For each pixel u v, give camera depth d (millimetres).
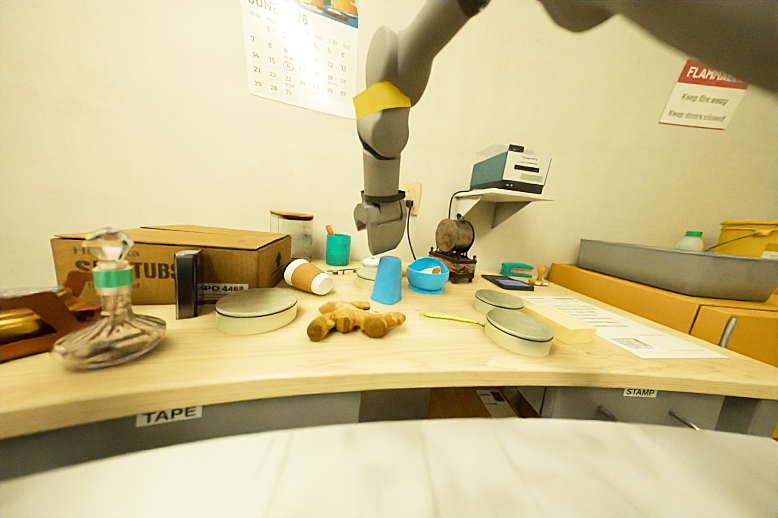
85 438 264
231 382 259
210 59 692
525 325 401
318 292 485
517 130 895
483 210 936
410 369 302
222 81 704
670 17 122
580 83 905
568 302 674
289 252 614
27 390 246
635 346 460
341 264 756
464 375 317
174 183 731
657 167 1042
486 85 841
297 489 152
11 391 245
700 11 115
